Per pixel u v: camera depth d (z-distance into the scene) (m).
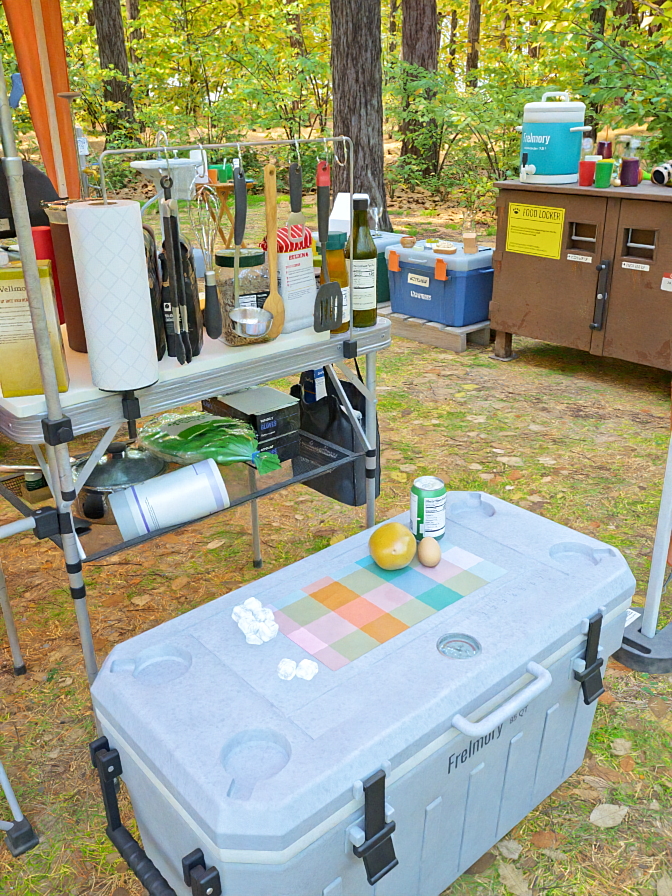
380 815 1.025
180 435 1.616
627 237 3.342
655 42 17.174
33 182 2.718
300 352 1.486
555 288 3.642
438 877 1.288
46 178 2.778
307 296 1.514
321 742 1.016
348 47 6.834
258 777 0.996
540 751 1.387
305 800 0.945
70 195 3.707
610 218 3.345
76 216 1.123
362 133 7.113
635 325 3.394
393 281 4.409
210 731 1.037
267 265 1.476
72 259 1.339
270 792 0.943
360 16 6.707
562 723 1.417
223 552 2.349
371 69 6.923
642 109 6.267
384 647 1.189
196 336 1.363
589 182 3.453
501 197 3.722
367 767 1.002
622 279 3.381
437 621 1.246
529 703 1.259
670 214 3.149
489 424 3.235
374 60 6.901
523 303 3.799
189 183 5.701
